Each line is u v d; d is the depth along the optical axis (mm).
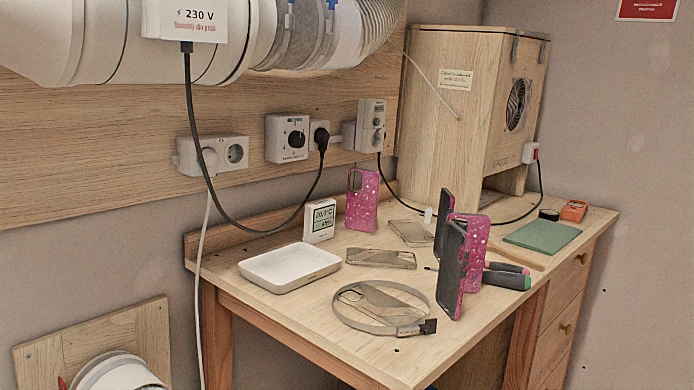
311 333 748
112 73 590
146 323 927
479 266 881
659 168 1406
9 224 708
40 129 710
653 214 1436
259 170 1047
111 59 567
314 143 1090
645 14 1363
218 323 997
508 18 1612
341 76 1174
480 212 1380
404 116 1410
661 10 1337
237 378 1176
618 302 1542
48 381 810
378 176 1114
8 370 773
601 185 1515
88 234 818
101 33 536
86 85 743
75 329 824
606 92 1461
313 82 1108
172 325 993
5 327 754
